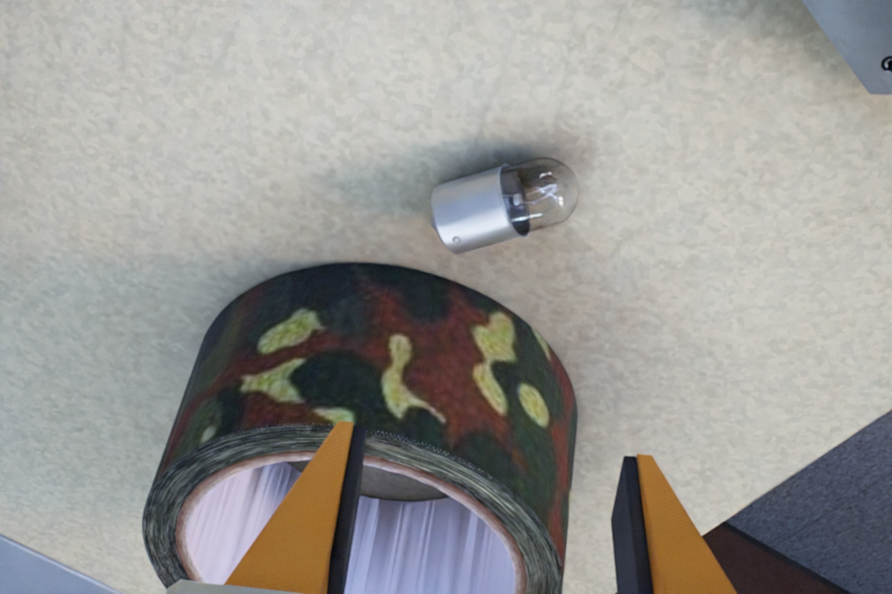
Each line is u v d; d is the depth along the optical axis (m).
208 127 0.313
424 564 0.375
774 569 1.596
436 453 0.299
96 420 0.387
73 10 0.297
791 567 1.616
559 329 0.341
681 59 0.286
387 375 0.309
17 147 0.324
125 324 0.360
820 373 0.340
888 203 0.303
